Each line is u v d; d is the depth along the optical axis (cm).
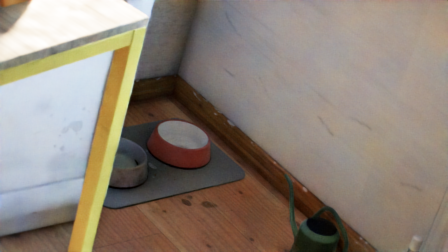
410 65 291.3
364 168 307.4
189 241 302.1
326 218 318.5
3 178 269.5
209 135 346.1
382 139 301.4
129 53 188.2
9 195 272.2
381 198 304.4
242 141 339.3
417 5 287.1
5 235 286.1
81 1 186.1
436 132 288.1
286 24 321.4
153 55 348.6
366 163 306.7
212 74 346.8
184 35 351.8
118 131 196.6
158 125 332.7
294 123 324.4
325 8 309.9
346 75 307.6
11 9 178.5
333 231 303.7
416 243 288.0
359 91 305.0
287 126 326.5
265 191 329.2
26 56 169.1
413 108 292.5
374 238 308.1
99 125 195.8
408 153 295.6
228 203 320.1
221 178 328.5
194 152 327.0
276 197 328.1
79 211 203.8
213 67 346.1
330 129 314.6
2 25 173.8
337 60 309.3
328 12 309.3
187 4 345.8
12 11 178.0
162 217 307.7
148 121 344.3
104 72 270.8
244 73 336.5
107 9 186.0
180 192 318.2
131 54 188.7
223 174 330.3
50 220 292.2
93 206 201.9
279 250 308.2
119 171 311.1
